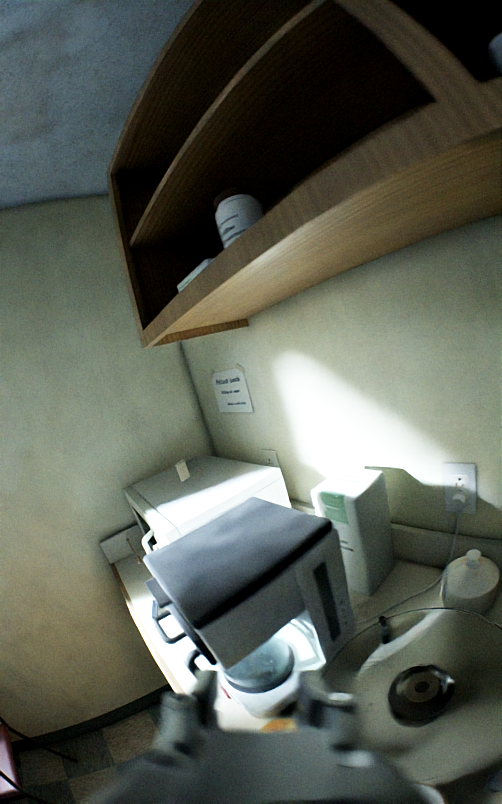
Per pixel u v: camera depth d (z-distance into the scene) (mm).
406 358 507
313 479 823
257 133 349
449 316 416
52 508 864
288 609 329
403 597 493
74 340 960
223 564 348
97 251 1011
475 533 460
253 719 305
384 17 73
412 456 552
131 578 831
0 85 242
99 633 872
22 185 694
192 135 327
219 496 700
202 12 177
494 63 74
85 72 366
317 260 425
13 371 817
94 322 1008
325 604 465
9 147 486
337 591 388
